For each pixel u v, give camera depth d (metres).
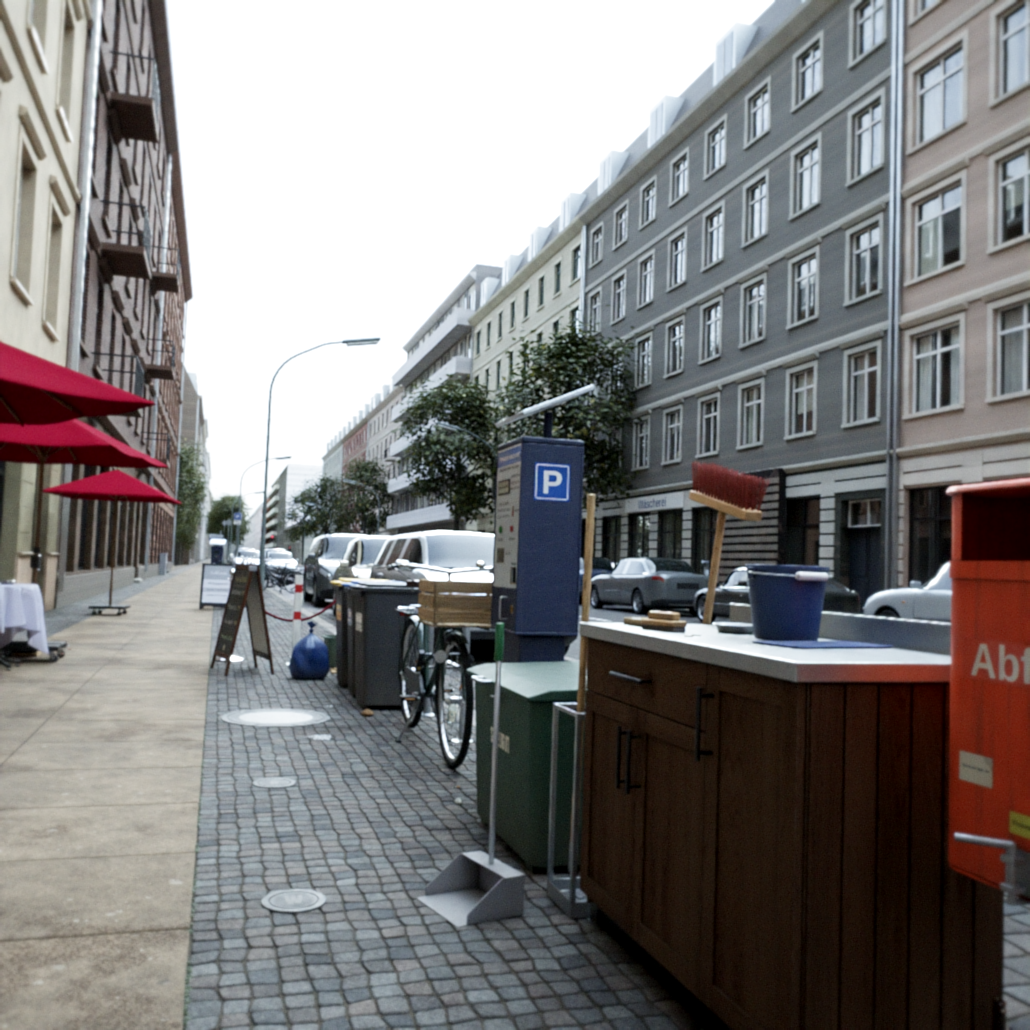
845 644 2.300
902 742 1.905
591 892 2.773
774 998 1.884
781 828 1.879
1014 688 1.587
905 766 1.905
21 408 6.902
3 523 13.965
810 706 1.851
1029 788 1.548
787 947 1.840
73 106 16.950
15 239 12.874
